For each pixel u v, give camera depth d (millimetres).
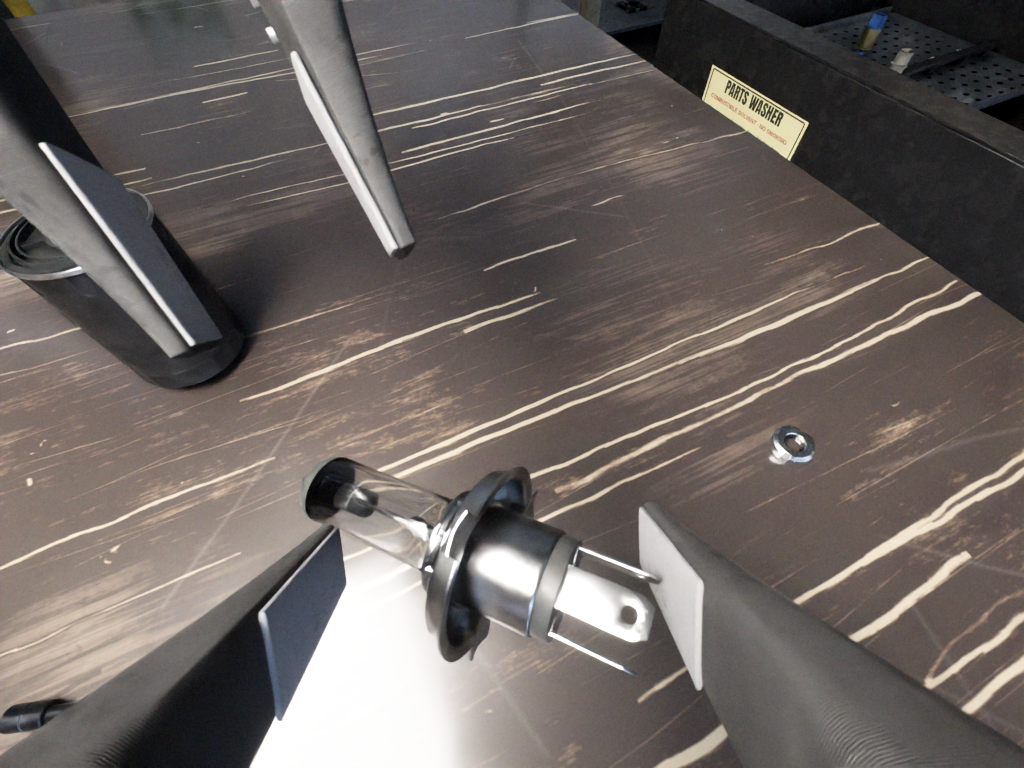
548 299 388
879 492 291
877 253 415
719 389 336
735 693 67
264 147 526
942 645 244
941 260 537
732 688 67
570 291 393
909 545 273
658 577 97
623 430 318
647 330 368
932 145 505
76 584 266
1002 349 353
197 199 472
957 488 292
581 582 88
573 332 367
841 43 862
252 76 627
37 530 283
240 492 296
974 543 273
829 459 304
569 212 453
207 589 263
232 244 432
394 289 396
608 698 233
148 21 742
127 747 51
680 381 340
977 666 238
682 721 227
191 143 533
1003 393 331
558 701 232
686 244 425
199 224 449
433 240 432
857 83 548
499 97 586
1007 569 265
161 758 54
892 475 297
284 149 523
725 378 341
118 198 79
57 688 238
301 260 418
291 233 440
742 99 693
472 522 86
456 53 661
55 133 72
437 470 303
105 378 347
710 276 401
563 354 355
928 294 386
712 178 483
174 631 252
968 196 493
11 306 390
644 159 504
